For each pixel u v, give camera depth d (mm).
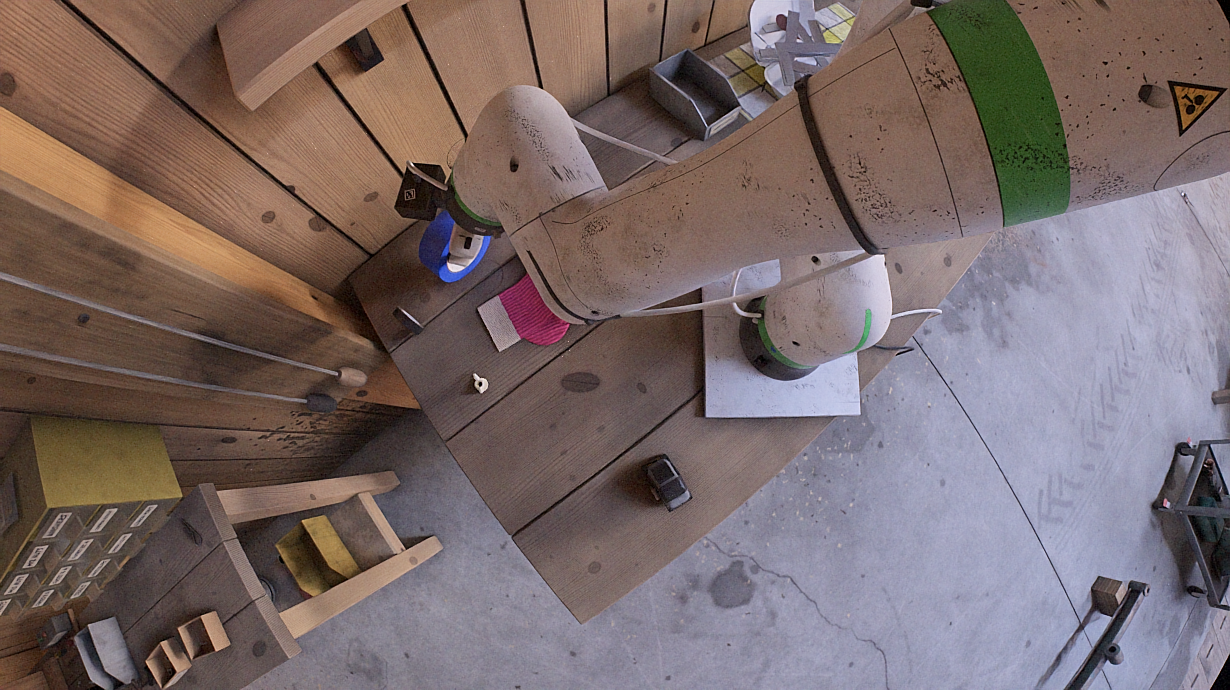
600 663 1320
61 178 207
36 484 314
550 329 694
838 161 184
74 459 385
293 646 571
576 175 351
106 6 177
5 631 481
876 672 1252
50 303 207
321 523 1124
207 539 591
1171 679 1003
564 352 693
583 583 613
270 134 415
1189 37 59
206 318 376
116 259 242
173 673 514
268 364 522
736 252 267
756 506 1430
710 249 273
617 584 612
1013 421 1442
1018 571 1292
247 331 444
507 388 682
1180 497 1135
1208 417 1340
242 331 437
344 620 1357
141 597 557
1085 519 1308
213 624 535
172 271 301
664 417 666
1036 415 1440
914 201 169
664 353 687
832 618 1320
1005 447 1420
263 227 513
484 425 671
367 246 720
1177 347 1456
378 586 961
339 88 437
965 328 1540
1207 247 1600
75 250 204
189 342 377
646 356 687
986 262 1604
